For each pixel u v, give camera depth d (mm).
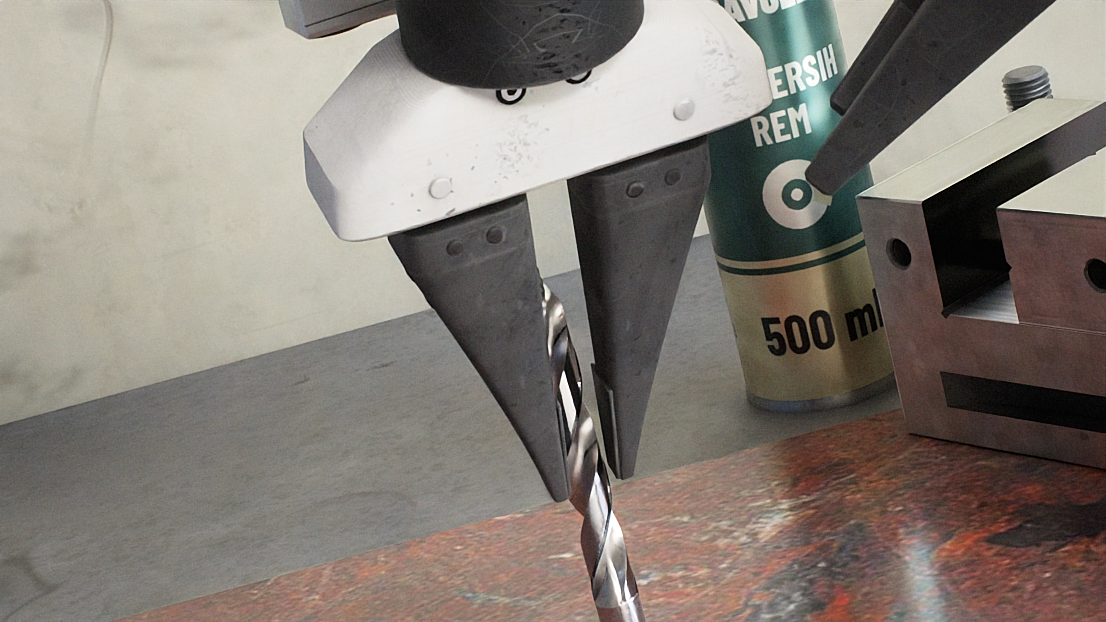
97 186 1215
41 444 1189
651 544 906
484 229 659
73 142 1208
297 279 1235
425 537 964
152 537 1044
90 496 1107
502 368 690
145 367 1242
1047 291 857
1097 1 1225
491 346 683
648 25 641
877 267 916
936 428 925
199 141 1212
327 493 1040
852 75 712
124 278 1228
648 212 676
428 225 658
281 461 1088
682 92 652
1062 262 846
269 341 1243
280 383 1184
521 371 693
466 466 1029
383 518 1000
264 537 1013
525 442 710
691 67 649
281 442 1110
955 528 857
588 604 874
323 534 1000
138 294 1231
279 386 1180
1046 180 874
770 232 969
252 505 1049
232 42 1200
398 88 637
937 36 624
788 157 959
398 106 633
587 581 891
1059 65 1233
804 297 976
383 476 1042
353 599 927
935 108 1234
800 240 969
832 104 718
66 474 1142
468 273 665
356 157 636
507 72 621
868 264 981
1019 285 866
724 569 872
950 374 912
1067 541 827
